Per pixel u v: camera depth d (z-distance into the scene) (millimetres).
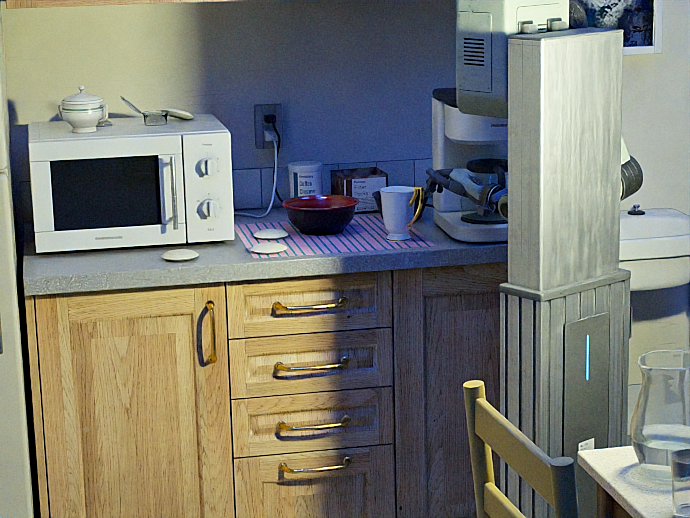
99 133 3585
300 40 3998
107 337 3461
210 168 3535
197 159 3558
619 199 3021
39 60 3879
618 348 3068
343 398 3602
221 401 3545
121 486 3543
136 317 3465
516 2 2911
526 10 2930
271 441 3590
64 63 3893
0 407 3307
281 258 3479
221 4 3938
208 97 3983
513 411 3001
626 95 4207
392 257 3509
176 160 3549
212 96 3985
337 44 4020
